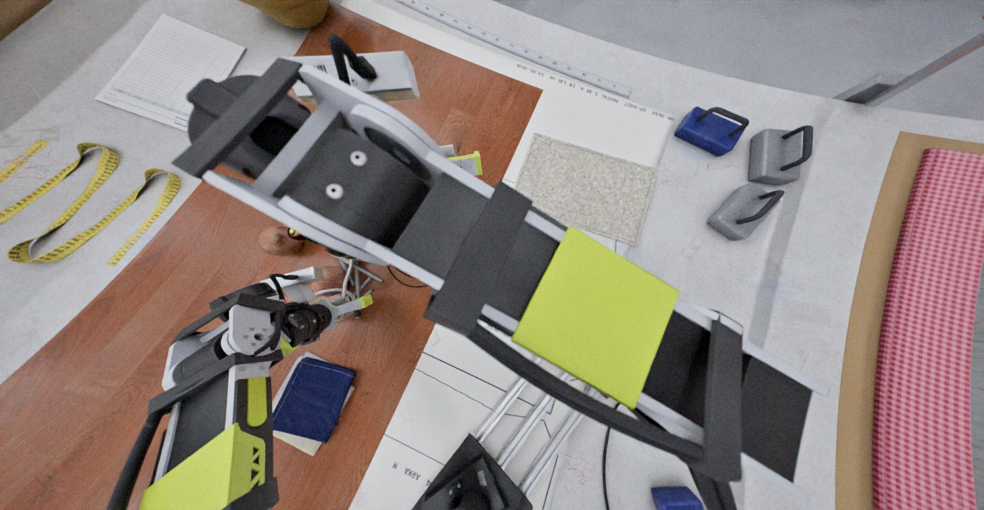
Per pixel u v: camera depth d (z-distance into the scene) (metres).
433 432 0.541
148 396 0.559
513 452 0.516
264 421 0.268
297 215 0.097
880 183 0.651
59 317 0.590
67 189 0.643
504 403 0.533
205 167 0.108
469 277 0.102
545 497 0.521
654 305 0.126
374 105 0.108
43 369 0.572
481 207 0.119
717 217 0.604
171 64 0.705
